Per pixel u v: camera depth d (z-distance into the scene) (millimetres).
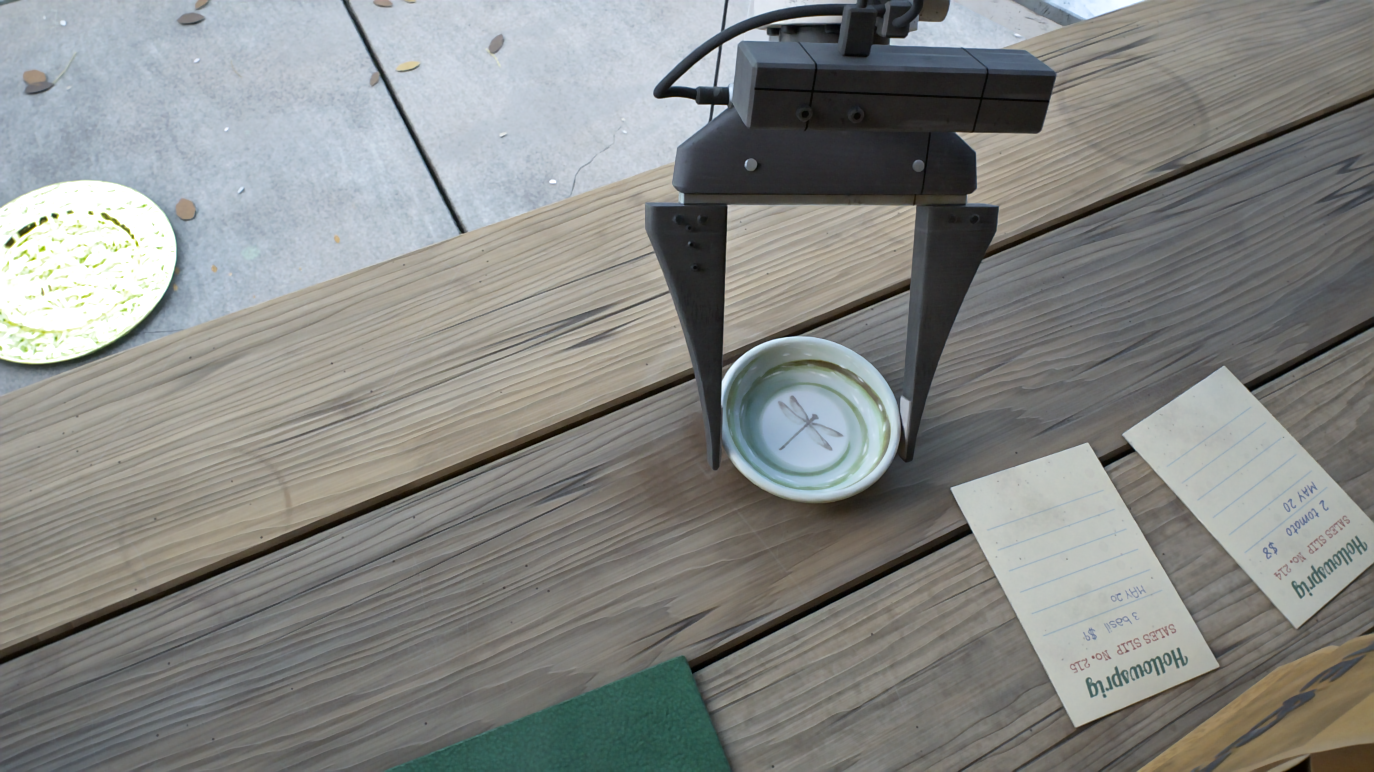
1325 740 313
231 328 578
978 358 608
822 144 498
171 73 1797
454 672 498
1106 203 676
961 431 583
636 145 1799
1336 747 301
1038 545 551
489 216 1701
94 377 557
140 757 468
